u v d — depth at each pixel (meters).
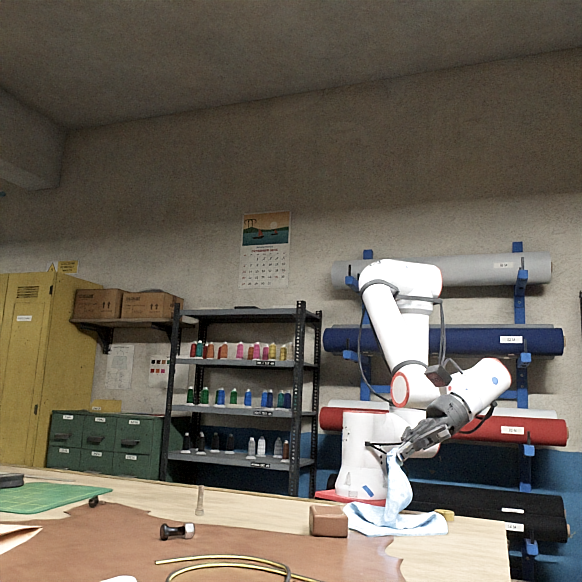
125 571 0.699
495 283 2.728
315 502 1.234
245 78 3.420
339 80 3.393
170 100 3.720
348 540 0.907
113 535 0.868
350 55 3.142
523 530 2.282
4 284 3.513
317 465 3.047
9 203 4.308
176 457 2.971
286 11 2.808
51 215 4.123
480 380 1.128
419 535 0.973
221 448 3.273
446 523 1.022
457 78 3.182
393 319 1.342
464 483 2.764
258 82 3.457
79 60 3.315
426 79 3.250
